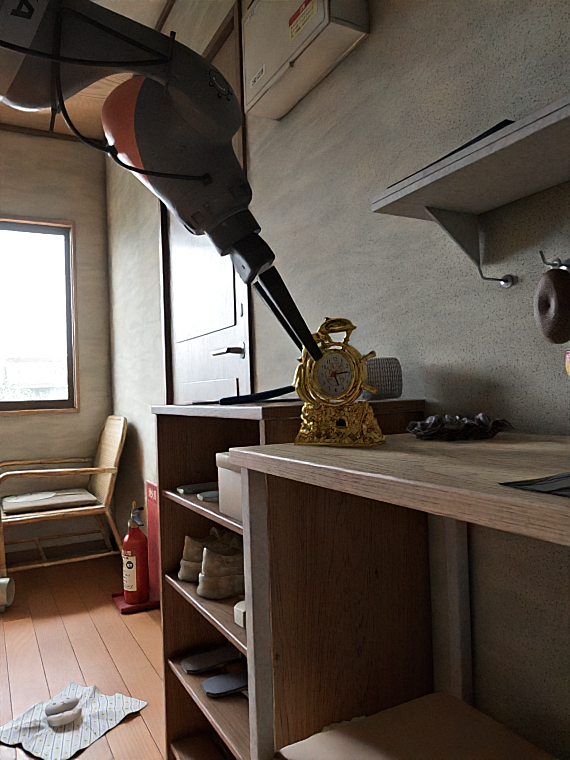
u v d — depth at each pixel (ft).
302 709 2.783
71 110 9.775
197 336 6.613
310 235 4.278
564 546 2.456
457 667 2.877
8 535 10.001
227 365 5.869
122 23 1.928
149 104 2.092
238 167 2.268
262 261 2.189
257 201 5.072
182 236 7.017
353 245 3.792
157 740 4.687
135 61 1.835
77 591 8.442
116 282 10.320
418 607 3.147
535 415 2.572
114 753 4.530
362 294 3.715
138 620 7.255
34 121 10.109
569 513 1.014
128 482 9.810
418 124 3.209
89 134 10.690
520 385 2.641
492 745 2.317
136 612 7.529
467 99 2.885
